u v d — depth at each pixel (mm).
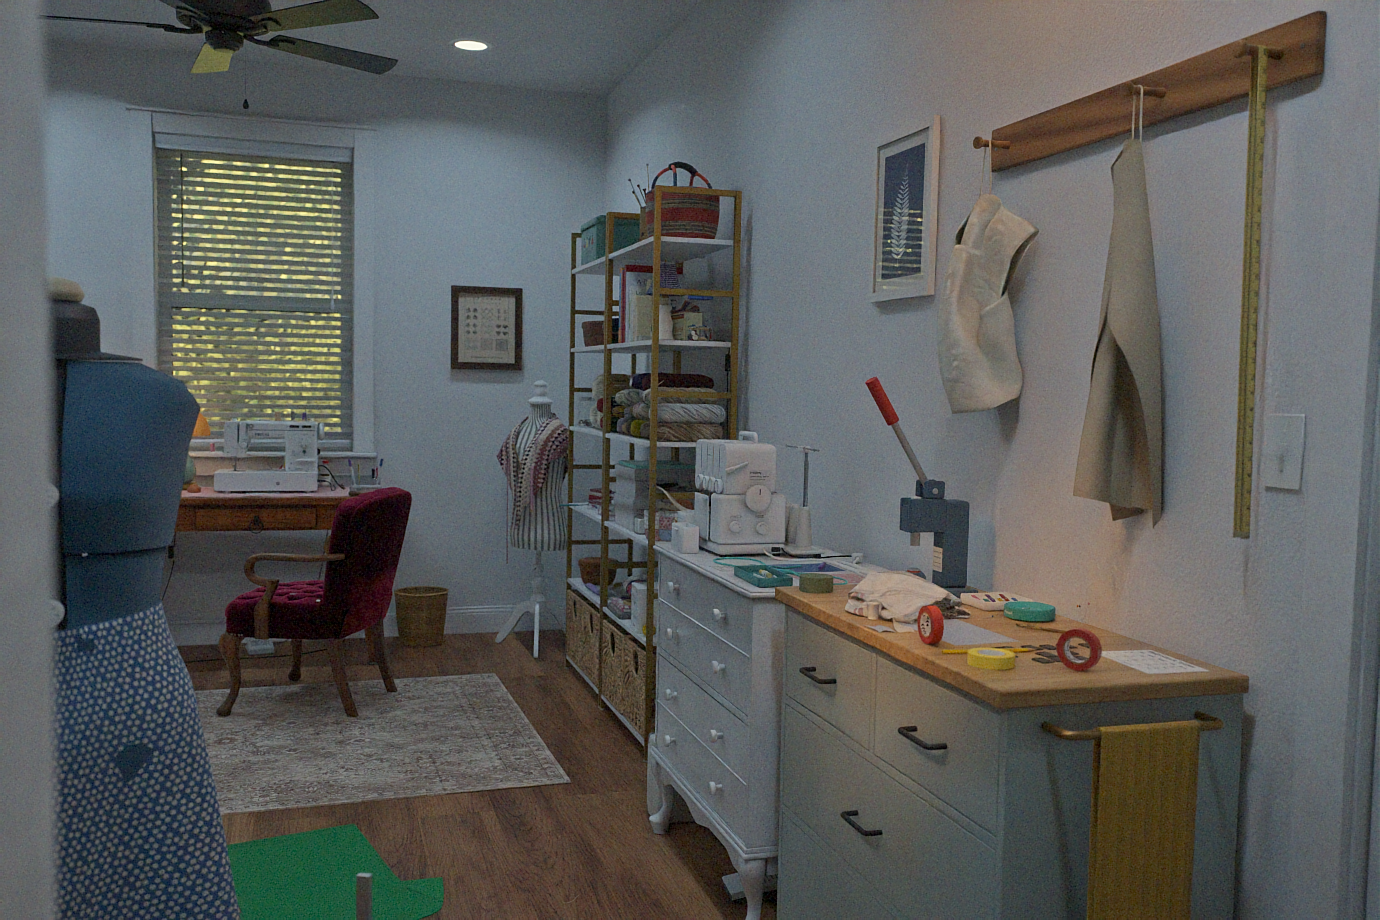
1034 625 2219
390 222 5810
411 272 5856
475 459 6014
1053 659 1931
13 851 405
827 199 3457
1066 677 1821
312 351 5771
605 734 4362
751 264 4063
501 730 4365
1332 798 1720
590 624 4911
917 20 2941
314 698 4750
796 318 3680
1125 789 1741
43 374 446
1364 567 1686
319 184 5753
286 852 3218
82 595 1617
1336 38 1738
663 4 4605
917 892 2013
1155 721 1828
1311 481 1754
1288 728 1821
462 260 5924
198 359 5639
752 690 2666
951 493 2780
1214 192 1970
